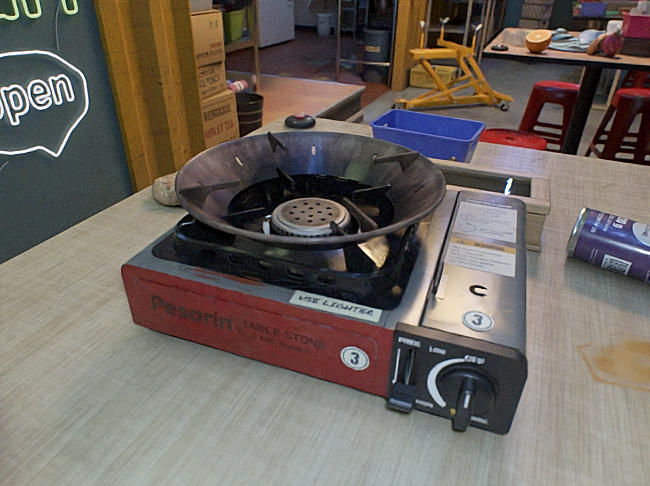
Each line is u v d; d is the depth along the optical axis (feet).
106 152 5.022
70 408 1.323
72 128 4.548
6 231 4.211
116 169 5.198
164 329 1.522
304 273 1.336
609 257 1.859
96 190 5.014
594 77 7.359
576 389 1.412
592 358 1.524
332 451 1.221
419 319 1.233
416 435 1.266
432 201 1.448
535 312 1.720
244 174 1.807
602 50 6.308
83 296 1.758
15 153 4.095
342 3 24.215
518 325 1.202
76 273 1.885
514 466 1.193
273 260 1.356
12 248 4.298
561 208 2.456
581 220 1.911
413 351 1.208
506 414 1.190
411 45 15.276
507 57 6.446
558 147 10.668
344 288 1.310
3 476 1.148
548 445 1.246
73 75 4.467
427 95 13.137
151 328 1.544
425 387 1.241
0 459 1.187
